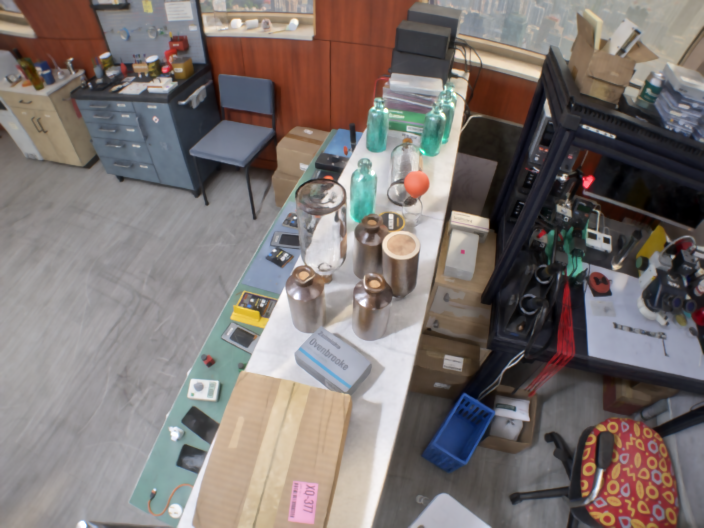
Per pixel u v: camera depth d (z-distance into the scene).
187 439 0.960
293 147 2.284
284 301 0.795
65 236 2.399
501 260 1.216
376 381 0.696
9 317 1.941
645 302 1.175
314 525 0.454
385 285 0.648
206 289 2.185
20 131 2.710
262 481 0.488
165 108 2.015
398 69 1.336
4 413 1.578
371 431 0.637
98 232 2.433
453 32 1.299
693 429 1.454
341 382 0.641
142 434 1.624
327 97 2.295
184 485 0.878
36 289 2.093
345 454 0.610
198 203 2.637
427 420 1.772
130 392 1.752
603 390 1.852
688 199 1.269
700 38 1.528
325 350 0.677
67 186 2.757
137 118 2.083
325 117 2.415
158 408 1.719
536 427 1.745
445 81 1.315
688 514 1.336
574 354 1.179
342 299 0.805
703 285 1.358
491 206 2.512
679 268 1.023
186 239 2.420
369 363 0.666
